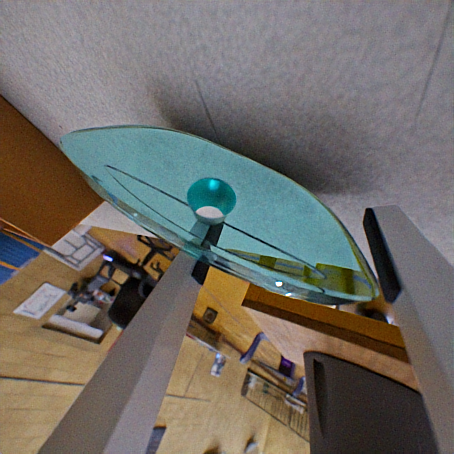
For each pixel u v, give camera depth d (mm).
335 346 284
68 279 4293
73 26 81
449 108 53
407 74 51
